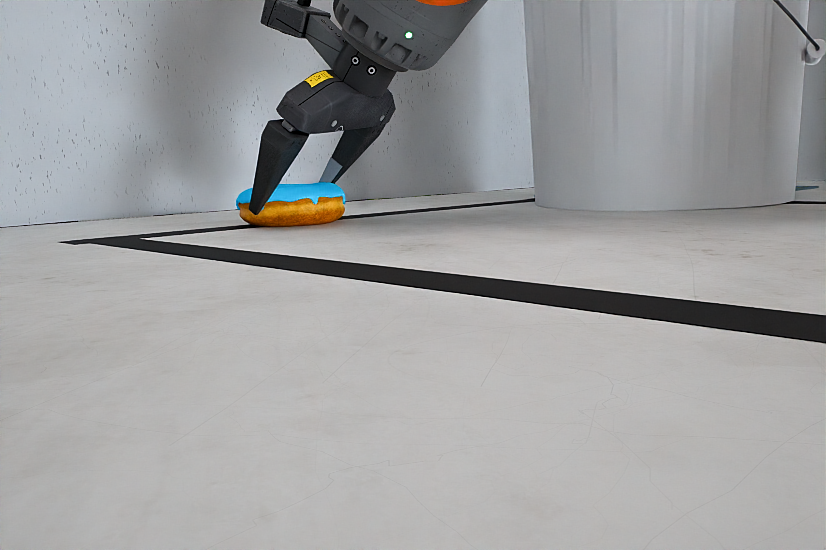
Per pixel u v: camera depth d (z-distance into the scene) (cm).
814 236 47.7
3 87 80.0
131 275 40.0
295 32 65.1
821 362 19.5
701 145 71.7
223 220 79.6
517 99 136.7
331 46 65.0
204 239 58.9
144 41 90.1
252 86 100.2
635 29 71.1
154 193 92.3
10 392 19.2
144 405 17.8
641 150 72.9
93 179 88.2
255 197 65.7
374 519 11.7
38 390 19.3
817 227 53.1
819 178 131.4
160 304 31.1
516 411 16.5
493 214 75.5
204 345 23.6
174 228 70.9
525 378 19.0
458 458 14.0
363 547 10.9
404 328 25.1
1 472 14.0
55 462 14.4
